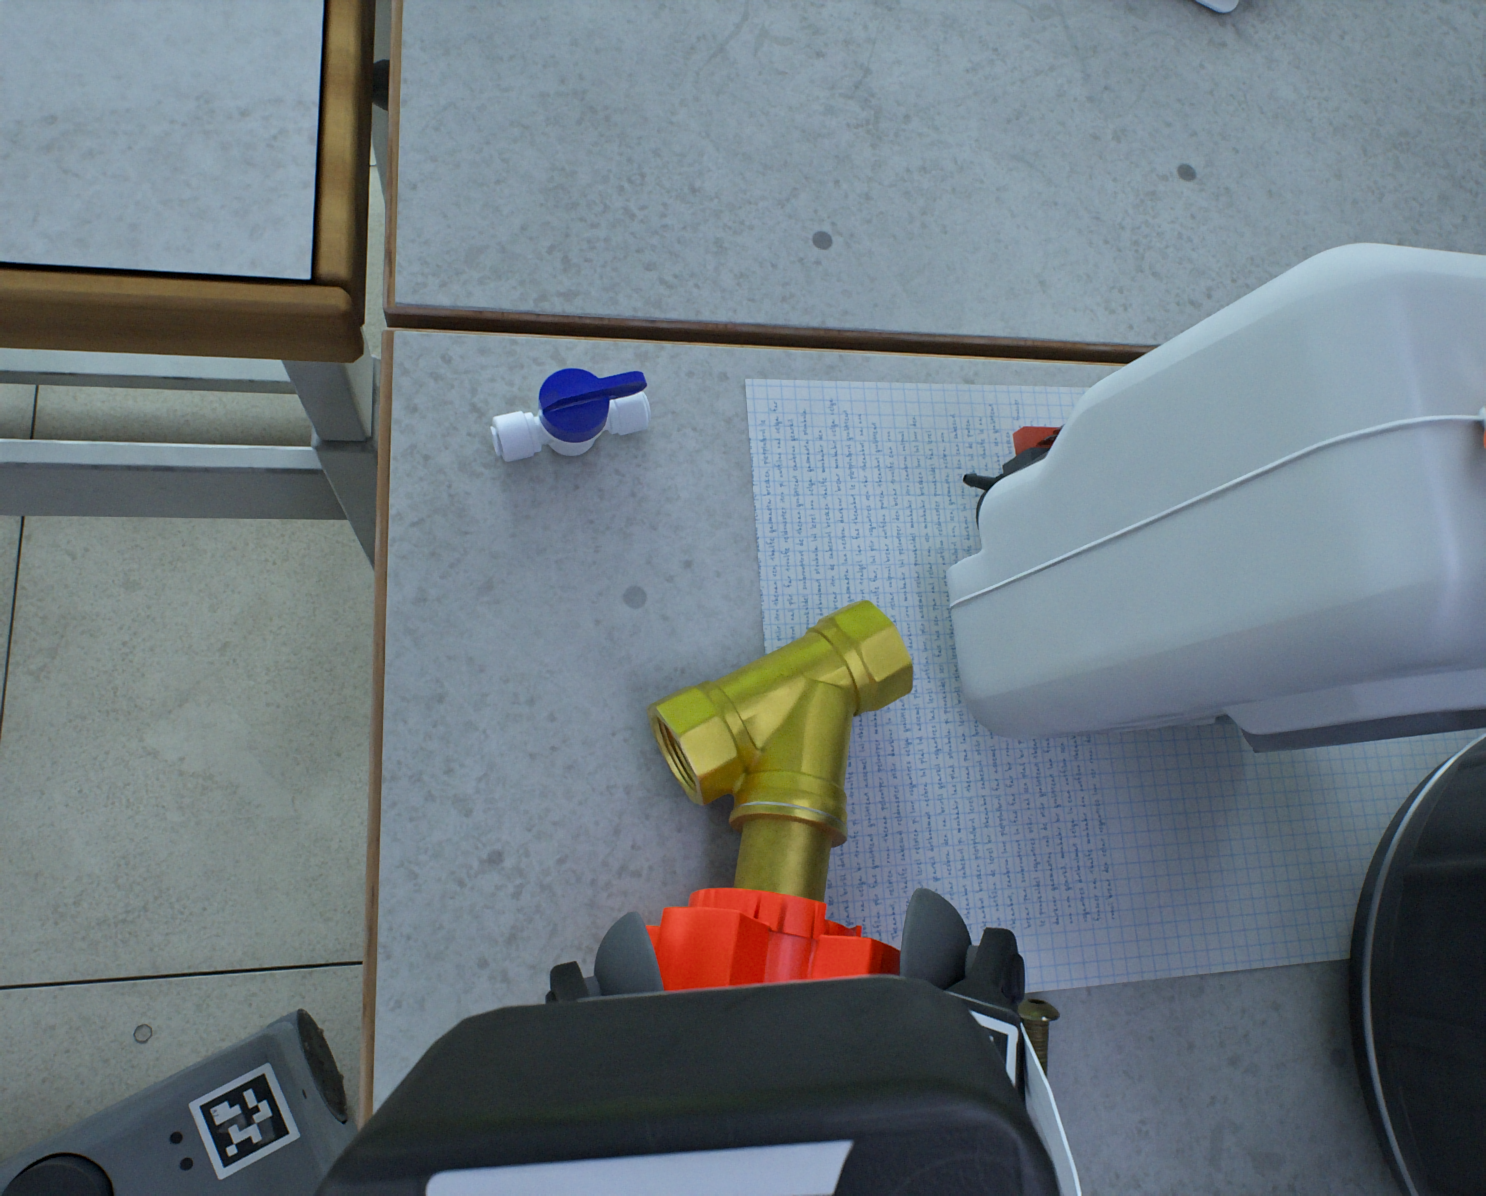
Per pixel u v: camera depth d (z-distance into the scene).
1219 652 0.240
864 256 0.392
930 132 0.411
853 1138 0.073
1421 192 0.456
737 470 0.362
